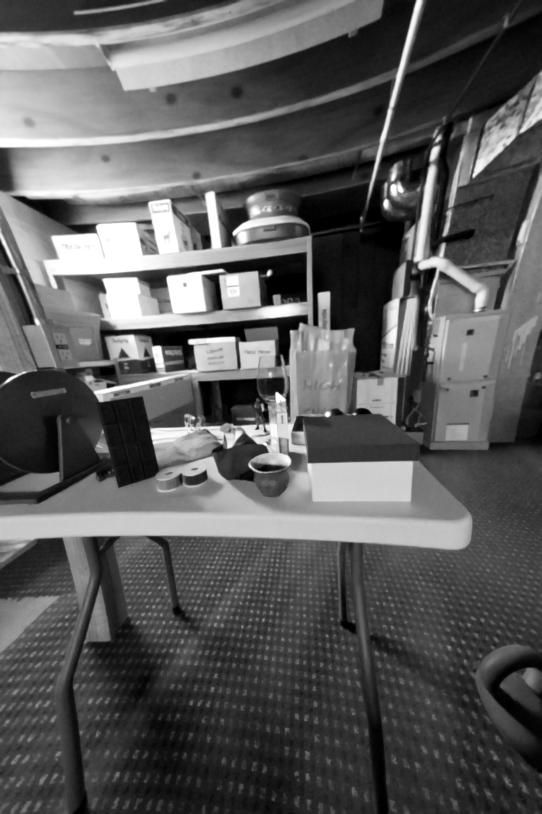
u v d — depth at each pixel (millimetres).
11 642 1018
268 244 2091
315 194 2281
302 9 1236
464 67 1730
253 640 895
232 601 1022
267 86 1520
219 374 2430
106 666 888
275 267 2652
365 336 3349
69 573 1245
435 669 818
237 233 2089
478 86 1740
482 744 711
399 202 2110
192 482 474
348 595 1013
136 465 502
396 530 358
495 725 731
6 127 1750
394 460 370
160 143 1997
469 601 992
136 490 481
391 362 2283
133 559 1271
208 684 809
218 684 806
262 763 684
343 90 1488
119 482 491
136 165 2051
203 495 445
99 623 937
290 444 641
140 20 1215
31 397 491
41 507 459
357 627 545
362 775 666
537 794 668
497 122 1741
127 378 2566
